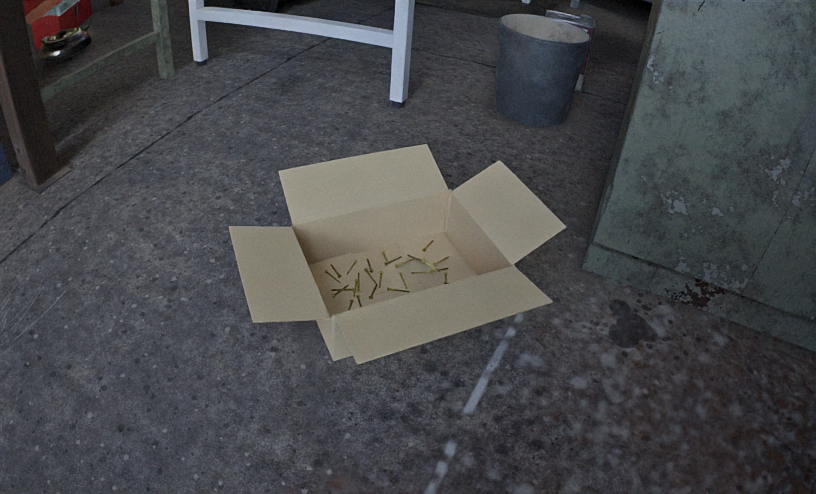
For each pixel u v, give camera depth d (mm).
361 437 734
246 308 898
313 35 1966
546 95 1411
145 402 730
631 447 740
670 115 766
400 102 1492
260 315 726
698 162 789
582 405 798
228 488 648
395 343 712
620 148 892
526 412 785
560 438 751
